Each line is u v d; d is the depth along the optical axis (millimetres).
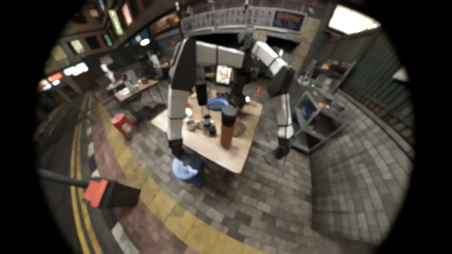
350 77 697
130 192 645
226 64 238
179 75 170
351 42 580
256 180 1020
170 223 653
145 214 655
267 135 1527
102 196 368
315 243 477
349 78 715
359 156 444
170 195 840
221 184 980
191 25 2799
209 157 427
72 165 703
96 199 325
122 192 549
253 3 1636
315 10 1062
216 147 467
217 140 497
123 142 1228
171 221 667
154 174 969
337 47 896
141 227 561
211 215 753
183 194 867
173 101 220
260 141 1430
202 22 2590
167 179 955
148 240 498
